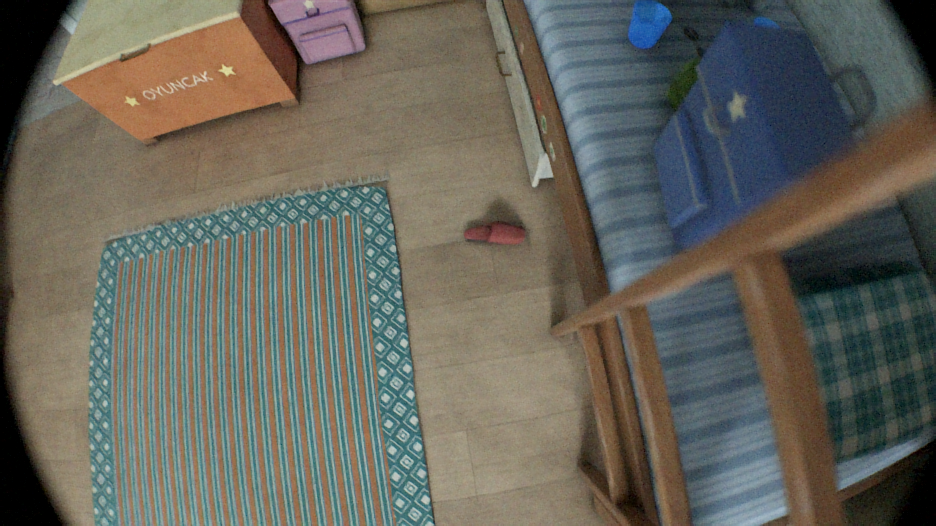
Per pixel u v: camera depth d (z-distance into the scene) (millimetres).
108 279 1120
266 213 1173
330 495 945
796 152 382
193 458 966
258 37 1007
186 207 1197
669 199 645
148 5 912
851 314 526
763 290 240
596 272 723
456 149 1233
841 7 766
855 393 491
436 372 1042
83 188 1238
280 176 1219
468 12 1415
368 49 1368
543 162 1055
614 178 716
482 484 959
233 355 1050
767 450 573
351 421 998
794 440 214
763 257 247
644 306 500
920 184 681
